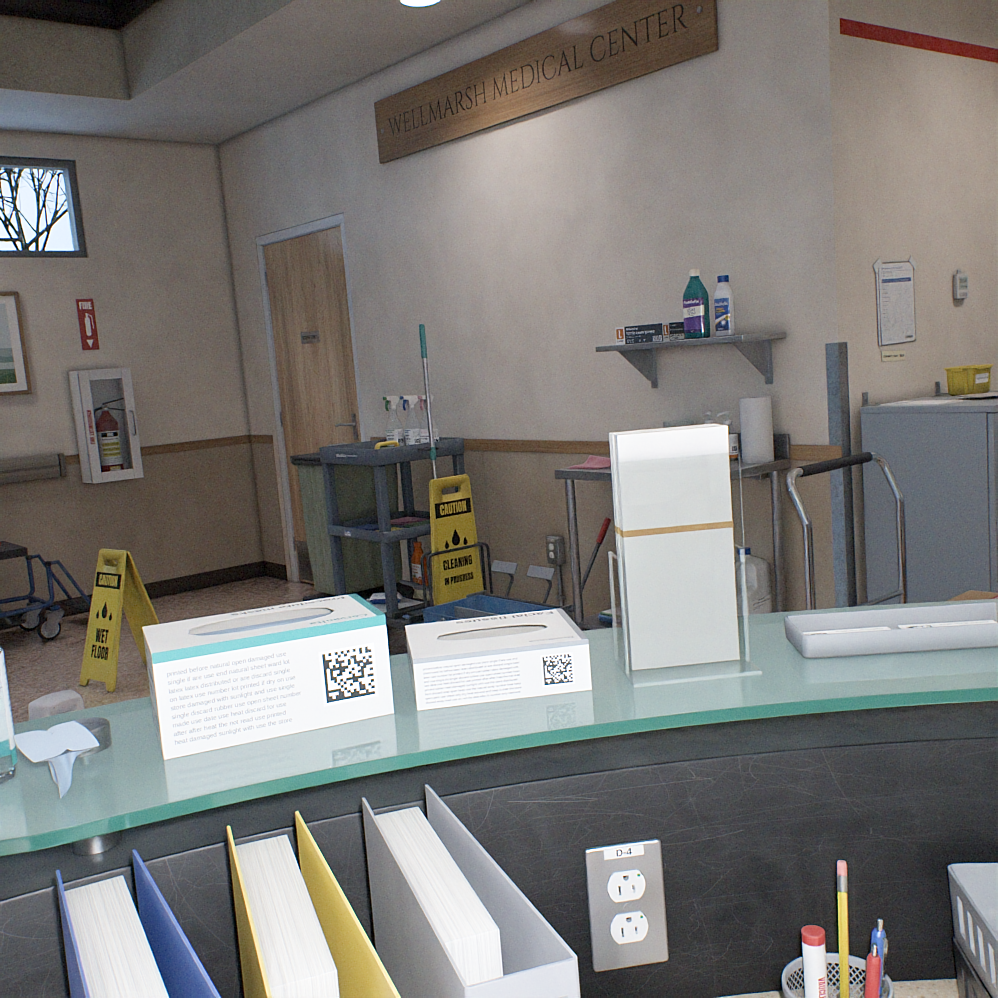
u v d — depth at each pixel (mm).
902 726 1028
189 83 5530
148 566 6891
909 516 3710
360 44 5073
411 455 5009
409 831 768
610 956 990
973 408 3482
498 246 5042
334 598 985
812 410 3857
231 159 6918
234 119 6373
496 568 4746
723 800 990
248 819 931
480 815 956
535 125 4739
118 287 6688
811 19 3653
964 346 4252
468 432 5420
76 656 5598
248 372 7164
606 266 4529
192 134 6688
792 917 1009
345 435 6364
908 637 974
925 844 1001
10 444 6350
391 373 5873
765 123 3843
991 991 873
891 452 3728
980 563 3542
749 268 3979
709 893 1000
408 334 5699
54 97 5625
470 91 5006
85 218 6548
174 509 6977
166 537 6954
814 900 1007
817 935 846
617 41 4285
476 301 5224
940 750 989
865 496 3829
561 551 4970
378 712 913
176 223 6893
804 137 3732
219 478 7156
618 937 988
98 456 6479
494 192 5010
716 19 3933
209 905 892
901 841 1001
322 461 5275
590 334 4658
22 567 6425
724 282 3912
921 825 999
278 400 6922
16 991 834
